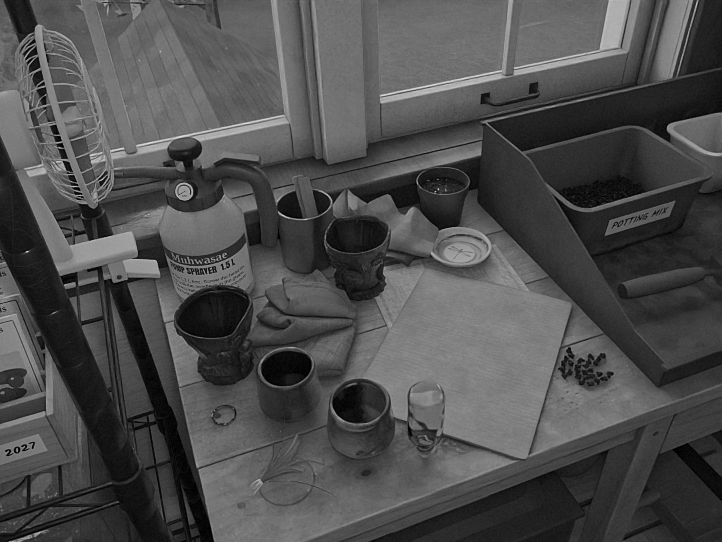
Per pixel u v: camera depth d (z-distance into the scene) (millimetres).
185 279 907
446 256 1007
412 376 831
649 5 1202
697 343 855
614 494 947
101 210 858
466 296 942
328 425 728
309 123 1096
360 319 923
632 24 1221
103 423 501
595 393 804
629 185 1123
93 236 822
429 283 967
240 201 1029
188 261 882
